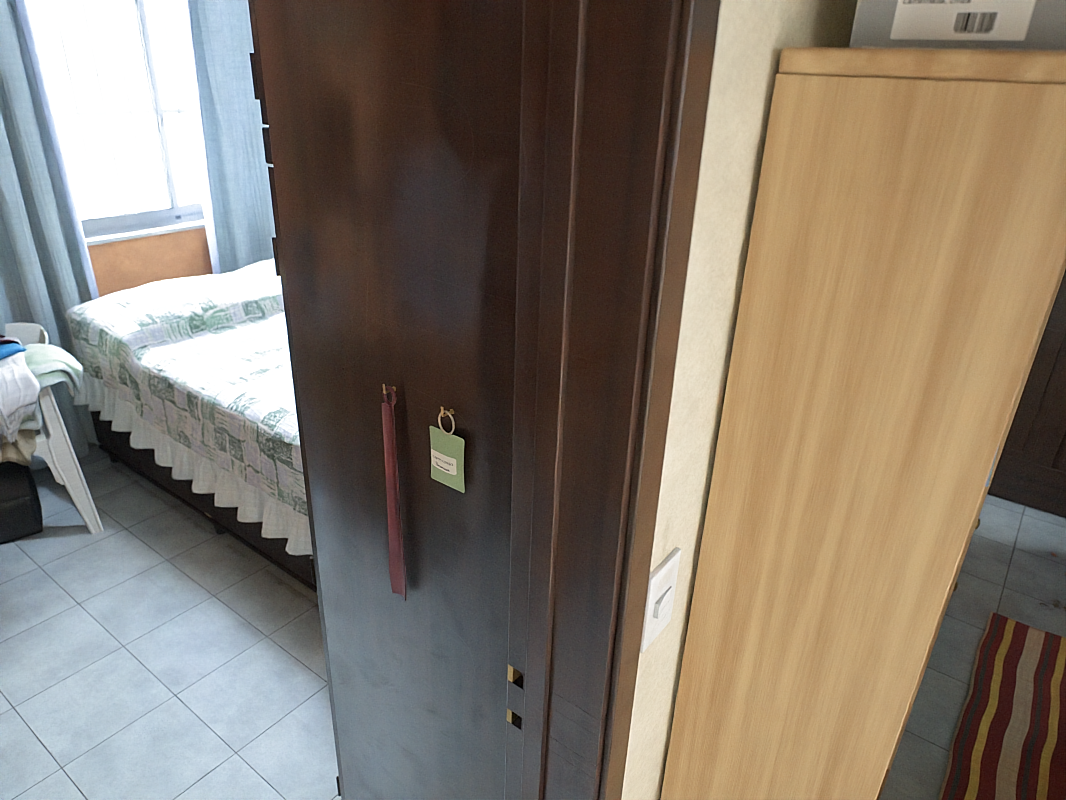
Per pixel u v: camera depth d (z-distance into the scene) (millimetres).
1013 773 2040
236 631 2461
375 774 1585
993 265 685
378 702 1469
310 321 1188
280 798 1914
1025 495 3292
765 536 932
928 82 671
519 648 962
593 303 712
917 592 832
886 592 855
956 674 2378
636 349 699
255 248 3878
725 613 1010
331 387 1212
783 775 1040
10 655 2335
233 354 2880
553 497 817
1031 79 626
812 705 971
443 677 1288
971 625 2592
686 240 688
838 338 795
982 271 692
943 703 2267
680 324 732
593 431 764
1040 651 2475
